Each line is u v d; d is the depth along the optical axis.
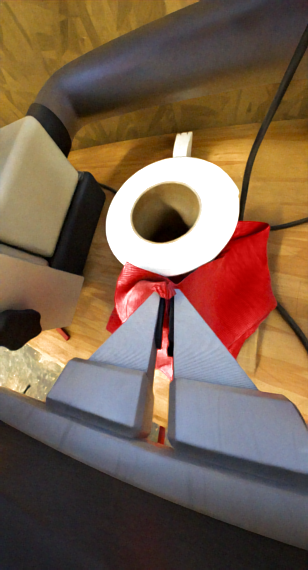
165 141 0.272
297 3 0.086
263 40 0.103
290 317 0.164
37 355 1.279
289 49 0.102
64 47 0.187
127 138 0.305
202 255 0.116
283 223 0.186
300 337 0.159
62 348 0.276
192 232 0.121
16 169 0.146
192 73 0.132
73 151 0.366
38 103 0.168
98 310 0.262
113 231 0.149
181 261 0.121
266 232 0.151
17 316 0.119
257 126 0.216
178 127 0.259
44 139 0.162
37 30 0.175
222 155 0.229
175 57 0.126
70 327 0.277
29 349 1.325
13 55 0.204
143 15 0.148
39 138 0.157
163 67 0.134
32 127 0.148
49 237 0.204
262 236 0.153
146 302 0.060
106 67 0.147
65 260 0.232
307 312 0.164
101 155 0.326
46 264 0.212
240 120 0.223
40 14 0.160
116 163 0.305
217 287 0.156
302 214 0.180
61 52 0.193
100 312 0.260
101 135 0.312
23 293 0.143
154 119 0.256
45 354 0.288
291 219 0.183
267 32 0.099
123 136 0.303
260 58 0.112
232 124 0.232
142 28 0.124
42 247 0.197
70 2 0.148
